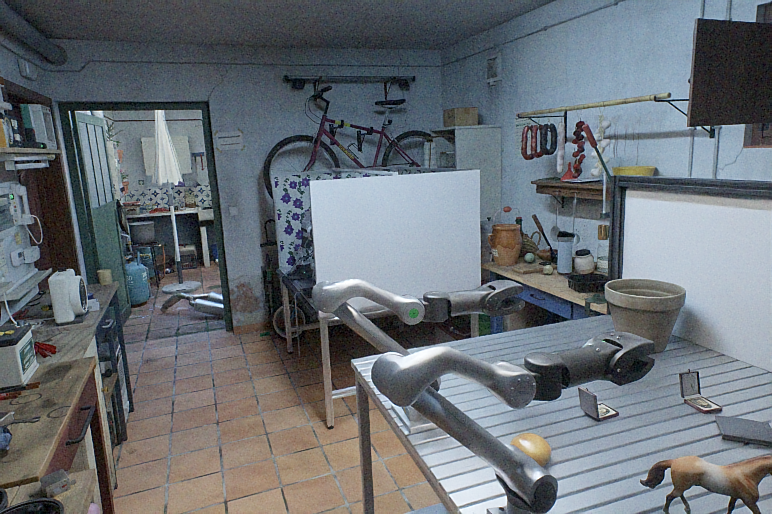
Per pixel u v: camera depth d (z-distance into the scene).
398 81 4.712
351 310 1.315
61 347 2.182
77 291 2.429
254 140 4.518
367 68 4.764
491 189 4.210
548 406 1.452
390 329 4.636
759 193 1.542
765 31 2.136
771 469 0.943
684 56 2.619
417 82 4.954
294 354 4.196
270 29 3.851
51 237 4.036
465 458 1.238
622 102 2.559
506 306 1.413
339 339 4.478
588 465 1.188
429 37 4.408
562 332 2.009
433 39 4.499
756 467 0.946
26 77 3.386
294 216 4.081
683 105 2.650
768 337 1.604
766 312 1.601
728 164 2.466
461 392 1.555
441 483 1.145
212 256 8.069
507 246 3.296
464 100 4.663
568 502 1.071
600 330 2.007
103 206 4.777
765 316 1.605
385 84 4.843
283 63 4.501
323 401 3.393
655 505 1.056
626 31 2.931
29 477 1.250
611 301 1.784
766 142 2.345
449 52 4.828
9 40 3.192
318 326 4.250
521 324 3.673
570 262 3.026
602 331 1.992
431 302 1.350
